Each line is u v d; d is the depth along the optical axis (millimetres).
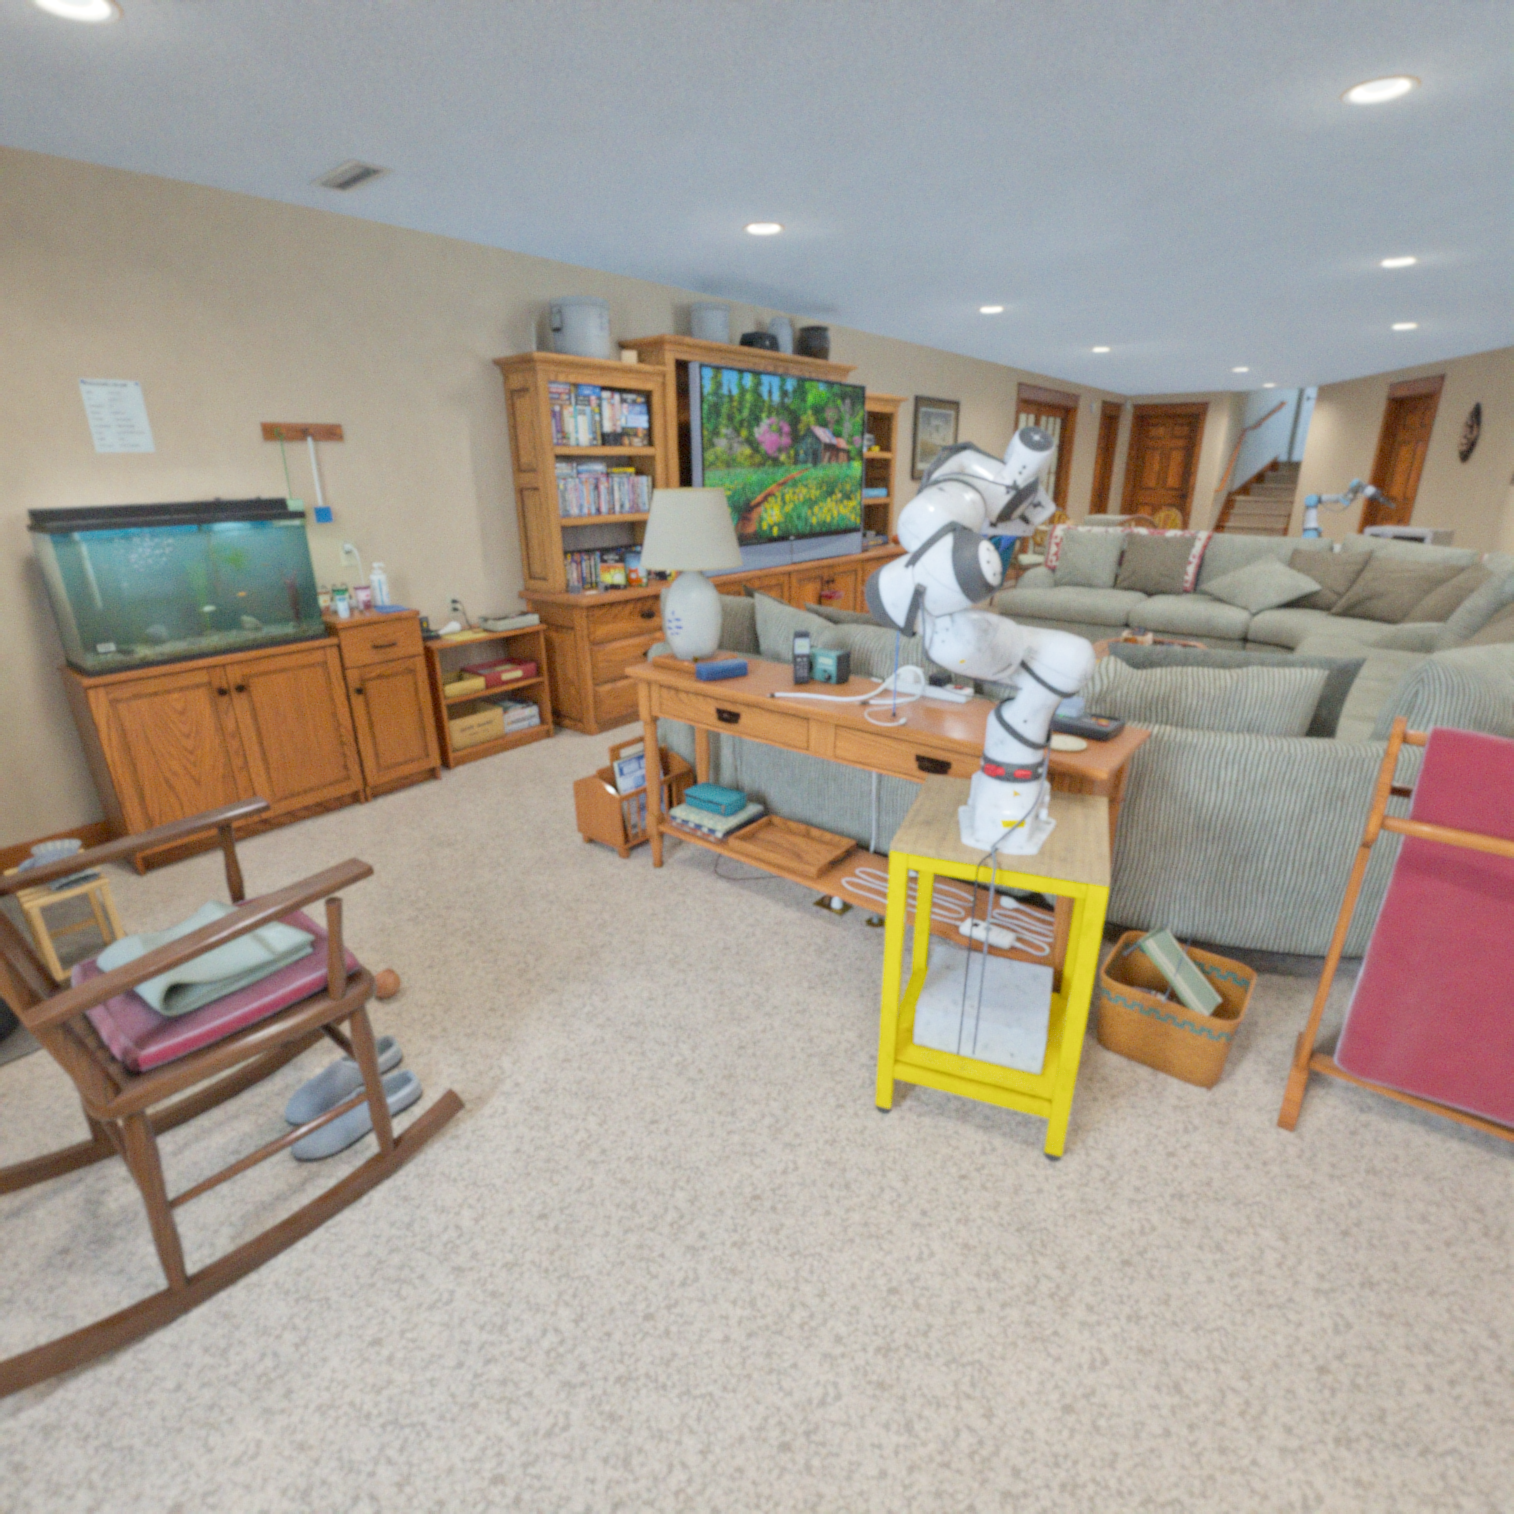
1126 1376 1187
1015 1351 1227
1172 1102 1714
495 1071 1828
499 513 3964
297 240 3020
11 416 2499
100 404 2667
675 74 2060
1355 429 8906
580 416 3910
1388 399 8226
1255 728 1984
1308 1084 1754
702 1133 1653
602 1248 1404
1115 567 5709
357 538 3449
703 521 2301
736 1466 1084
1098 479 11422
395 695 3299
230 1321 1274
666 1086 1781
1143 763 2007
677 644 2476
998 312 5319
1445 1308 1266
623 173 2762
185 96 2095
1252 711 1972
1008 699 1528
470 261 3569
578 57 1964
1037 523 1565
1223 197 3006
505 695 4183
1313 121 2317
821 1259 1381
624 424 4131
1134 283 4457
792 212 3213
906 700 2126
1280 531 11115
